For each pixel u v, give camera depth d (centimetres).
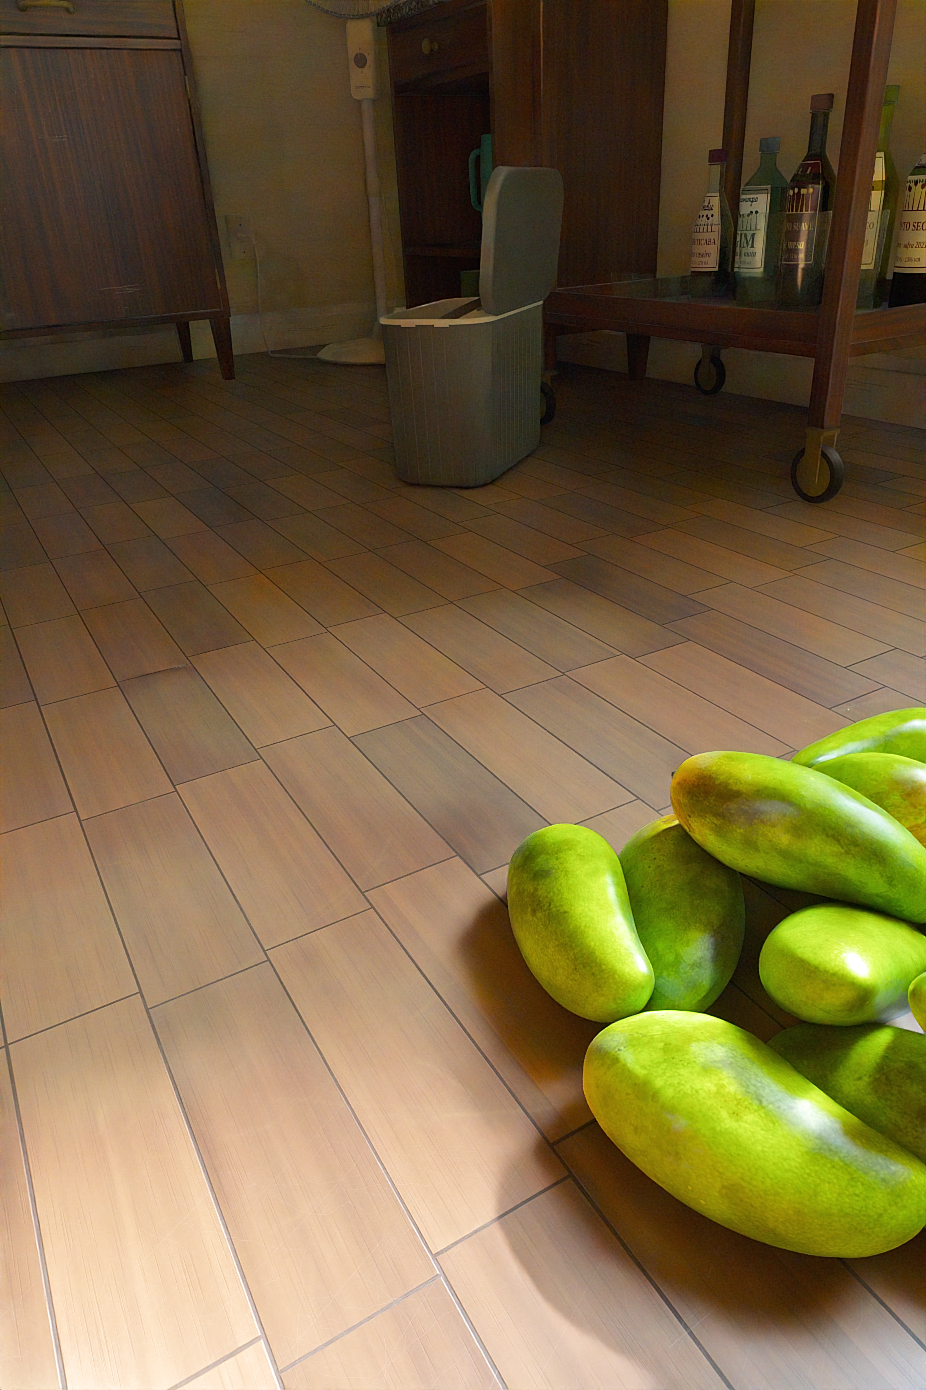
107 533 128.7
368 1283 37.5
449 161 213.0
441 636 93.0
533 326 145.7
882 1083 39.2
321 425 185.8
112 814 67.9
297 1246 39.0
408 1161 42.2
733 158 172.0
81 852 64.0
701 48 180.0
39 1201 41.4
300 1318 36.5
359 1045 48.2
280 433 181.0
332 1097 45.5
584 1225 39.2
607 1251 38.2
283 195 274.2
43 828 66.8
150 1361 35.4
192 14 246.1
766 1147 36.0
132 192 214.1
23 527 133.1
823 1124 36.4
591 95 180.6
